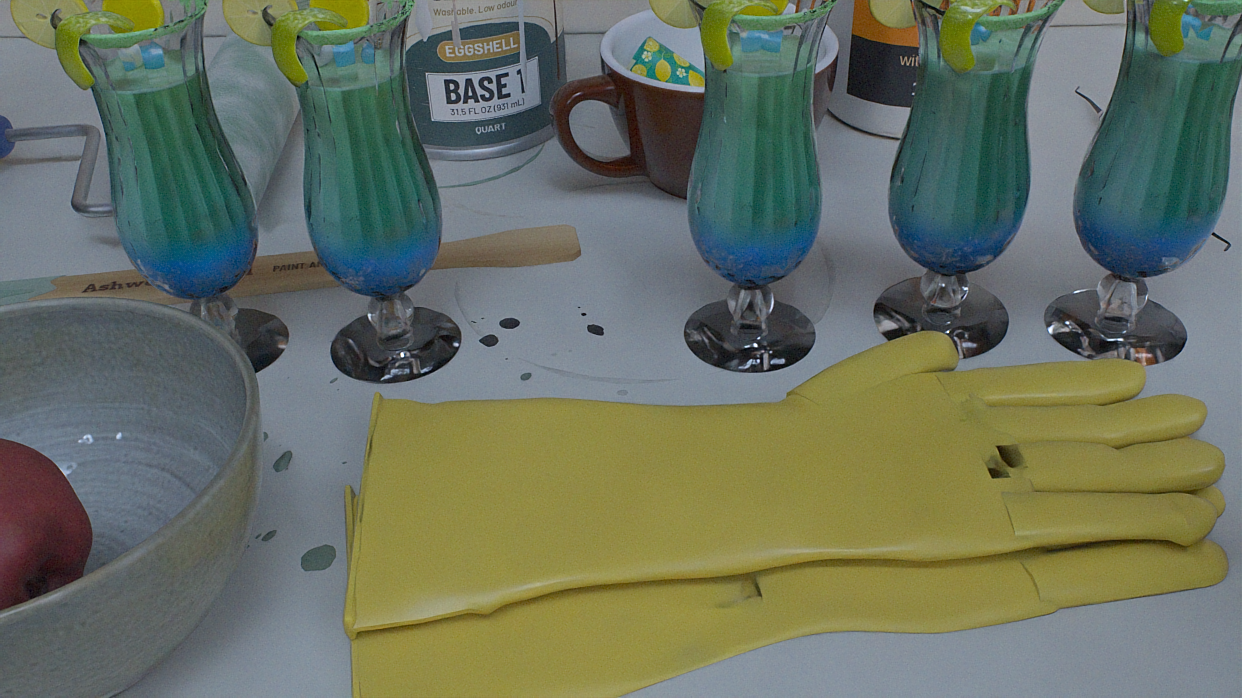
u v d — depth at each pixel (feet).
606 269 1.789
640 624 1.212
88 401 1.384
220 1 2.543
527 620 1.217
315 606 1.270
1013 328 1.632
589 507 1.310
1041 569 1.243
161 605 1.070
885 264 1.774
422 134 2.078
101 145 2.184
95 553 1.303
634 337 1.645
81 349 1.364
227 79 1.993
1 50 2.566
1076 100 2.198
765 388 1.544
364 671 1.171
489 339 1.649
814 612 1.229
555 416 1.431
